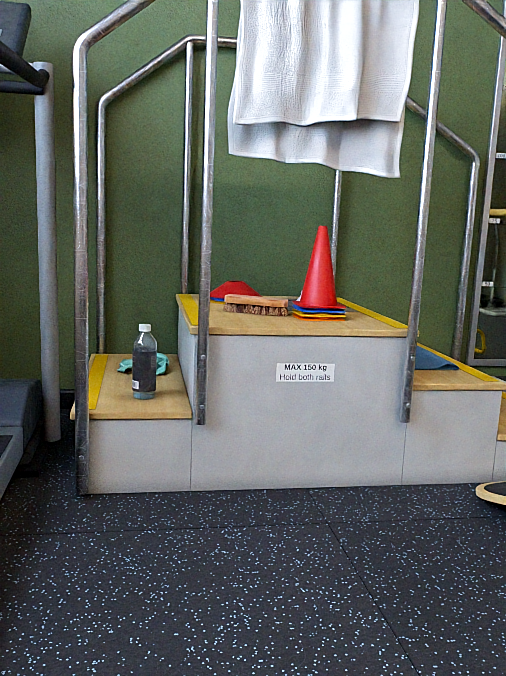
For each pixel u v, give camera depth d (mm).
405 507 1711
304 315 1853
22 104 2228
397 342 1771
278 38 1517
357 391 1779
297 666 1081
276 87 1537
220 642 1134
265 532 1540
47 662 1065
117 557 1400
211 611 1222
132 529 1528
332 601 1271
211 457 1745
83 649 1100
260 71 1526
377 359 1771
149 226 2373
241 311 1956
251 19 1510
